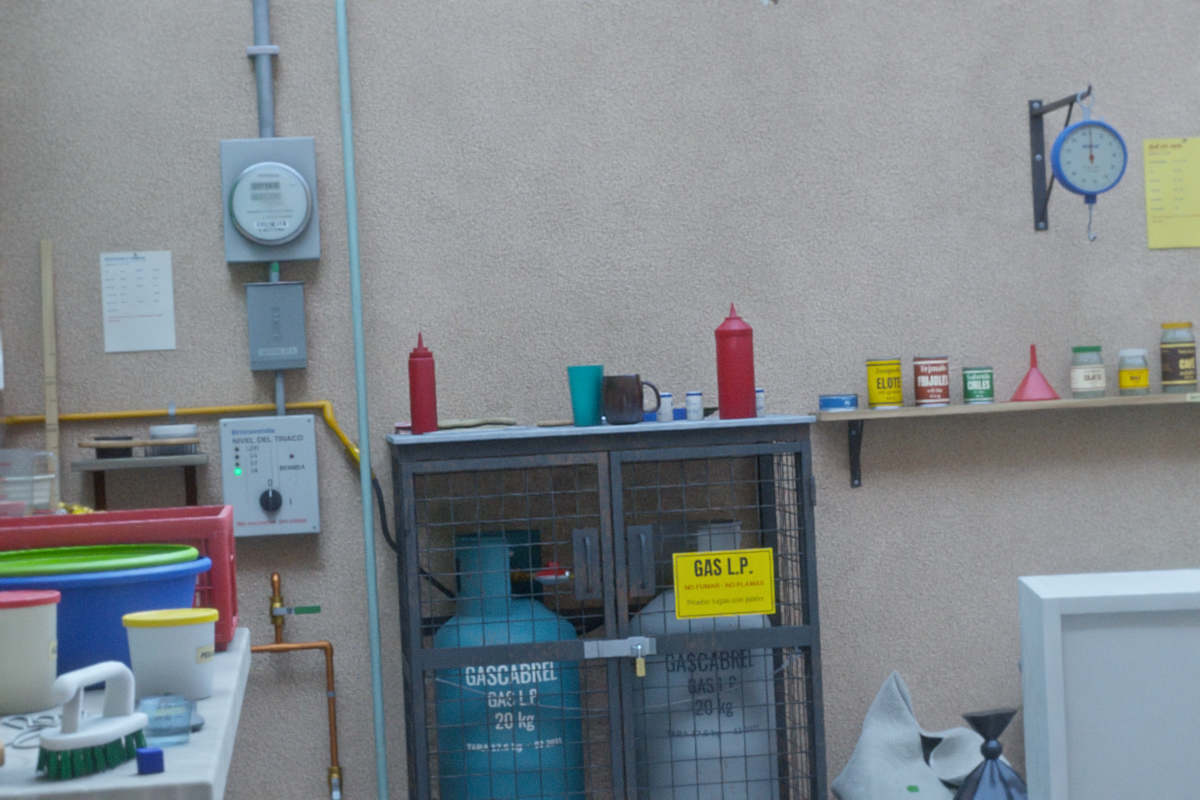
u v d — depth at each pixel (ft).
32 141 16.292
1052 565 17.224
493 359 16.702
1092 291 17.248
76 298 16.337
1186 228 17.322
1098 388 16.920
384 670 16.620
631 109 16.813
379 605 16.612
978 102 17.131
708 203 16.887
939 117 17.096
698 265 16.881
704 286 16.888
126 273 16.370
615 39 16.796
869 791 16.073
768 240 16.944
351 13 16.561
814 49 16.977
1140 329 17.295
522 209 16.720
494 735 15.583
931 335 17.099
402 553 16.055
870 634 17.057
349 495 16.581
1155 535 17.320
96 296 16.354
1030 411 17.195
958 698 17.142
